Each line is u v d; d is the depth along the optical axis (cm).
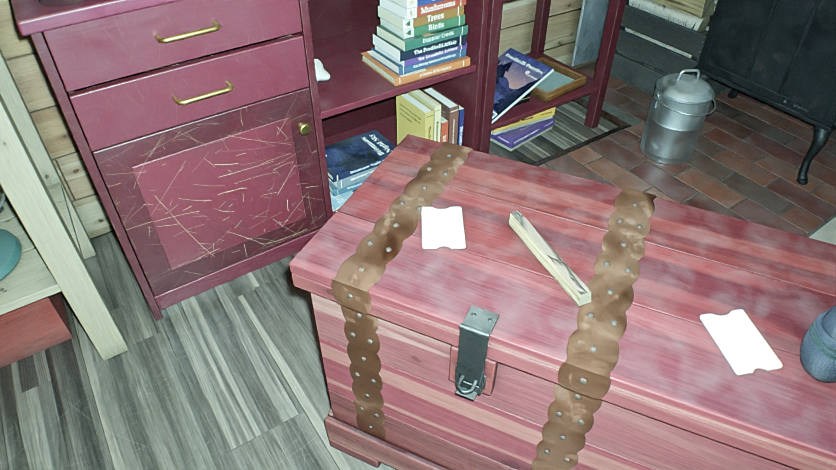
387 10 139.1
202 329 136.5
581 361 66.6
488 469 93.7
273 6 111.8
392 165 97.5
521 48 218.2
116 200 115.4
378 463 108.9
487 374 74.8
